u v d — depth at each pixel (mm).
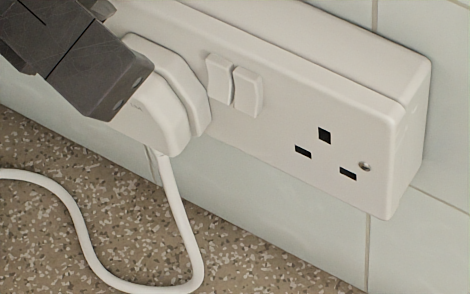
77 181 750
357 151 487
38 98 734
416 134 499
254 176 655
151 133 514
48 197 746
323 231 666
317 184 533
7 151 763
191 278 717
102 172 753
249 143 535
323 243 680
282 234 702
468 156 516
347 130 477
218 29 475
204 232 730
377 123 459
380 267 665
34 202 745
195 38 481
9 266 725
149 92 492
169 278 717
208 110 524
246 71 479
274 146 524
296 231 687
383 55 467
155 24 489
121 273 720
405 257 636
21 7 383
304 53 470
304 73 464
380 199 511
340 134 483
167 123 503
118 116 518
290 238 700
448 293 644
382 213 521
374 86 461
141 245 728
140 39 502
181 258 723
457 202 555
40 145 764
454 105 488
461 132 503
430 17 446
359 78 463
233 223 730
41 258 727
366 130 468
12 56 395
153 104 494
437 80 480
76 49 379
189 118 519
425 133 519
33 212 742
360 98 457
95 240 731
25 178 747
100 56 377
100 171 753
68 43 379
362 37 472
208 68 487
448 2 433
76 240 731
